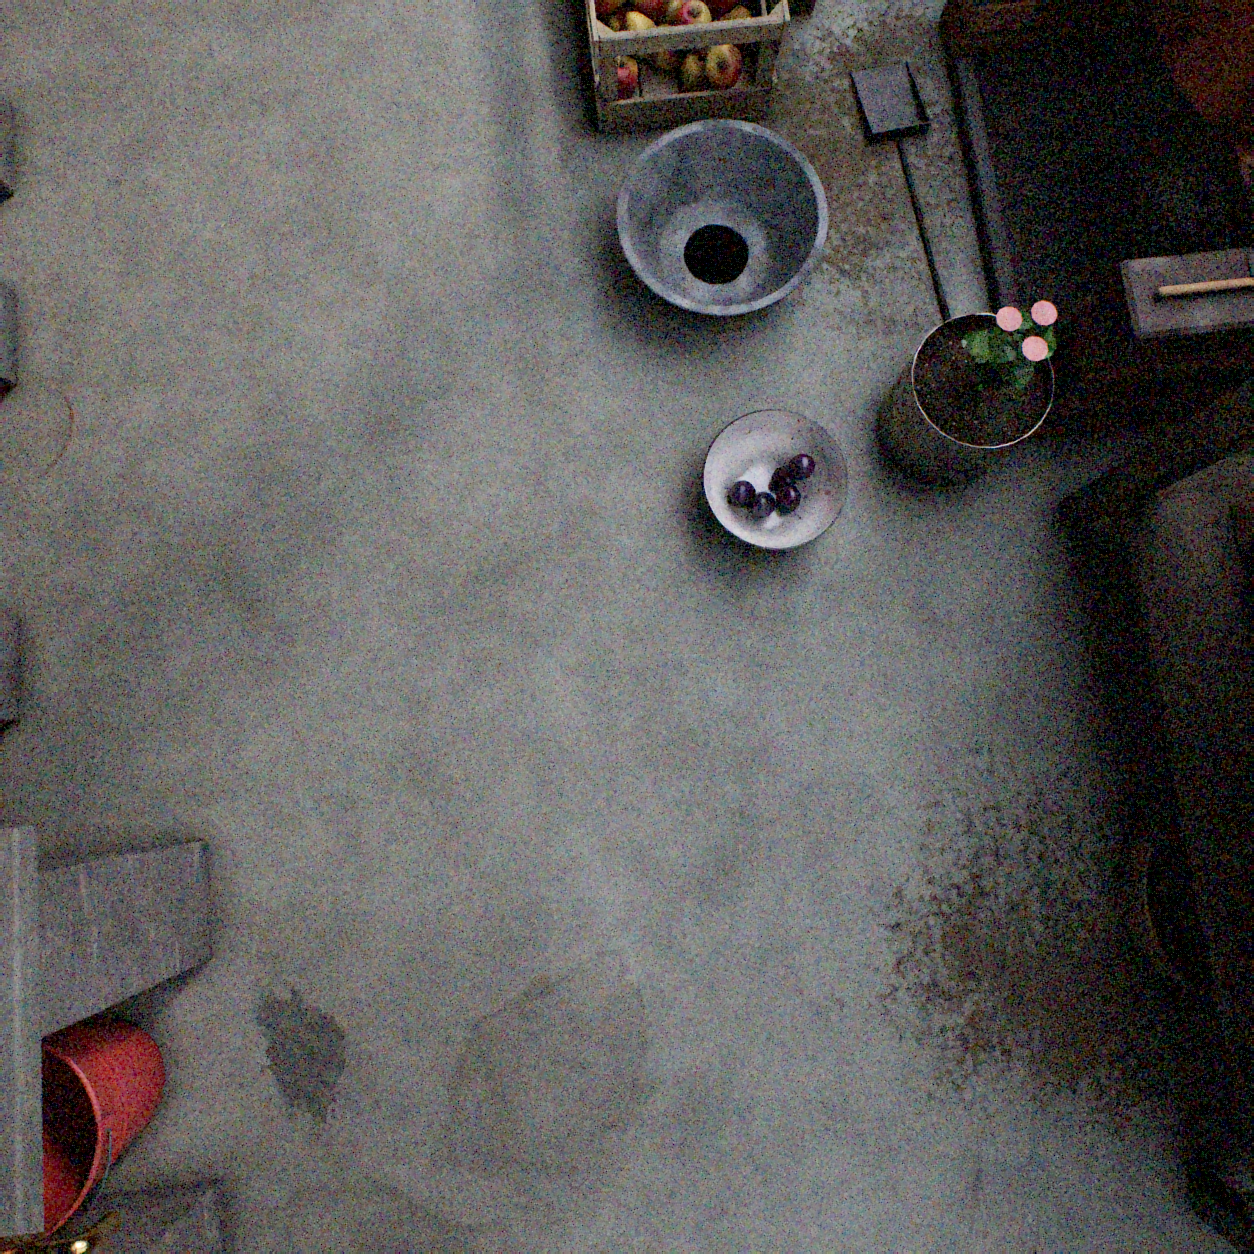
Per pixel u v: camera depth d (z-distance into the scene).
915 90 1.645
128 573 1.528
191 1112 1.401
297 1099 1.404
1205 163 1.587
